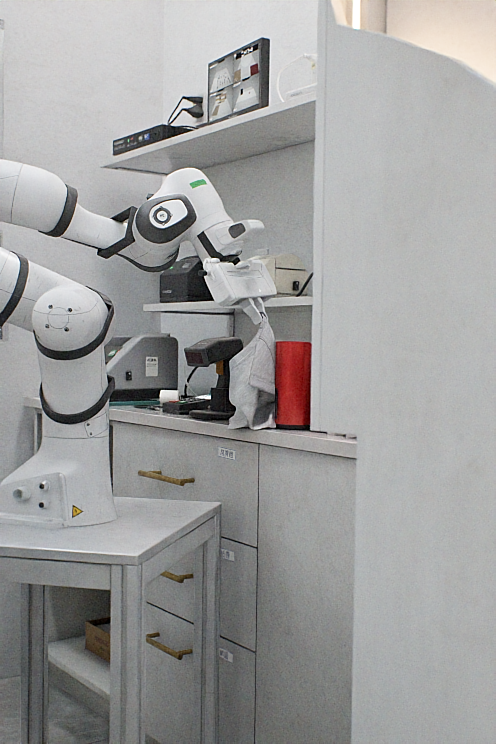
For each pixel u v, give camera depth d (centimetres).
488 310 91.5
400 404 101.3
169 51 276.0
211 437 180.8
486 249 91.7
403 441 101.0
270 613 166.1
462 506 94.4
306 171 225.4
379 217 103.7
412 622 100.2
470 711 93.8
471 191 93.1
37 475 151.3
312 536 156.5
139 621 131.5
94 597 265.3
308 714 157.7
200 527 161.2
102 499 152.9
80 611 262.9
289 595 161.6
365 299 105.6
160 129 235.4
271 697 166.1
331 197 110.2
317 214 112.3
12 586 256.8
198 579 171.2
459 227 94.4
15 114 252.4
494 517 91.2
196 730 172.2
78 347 145.7
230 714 176.4
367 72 105.0
